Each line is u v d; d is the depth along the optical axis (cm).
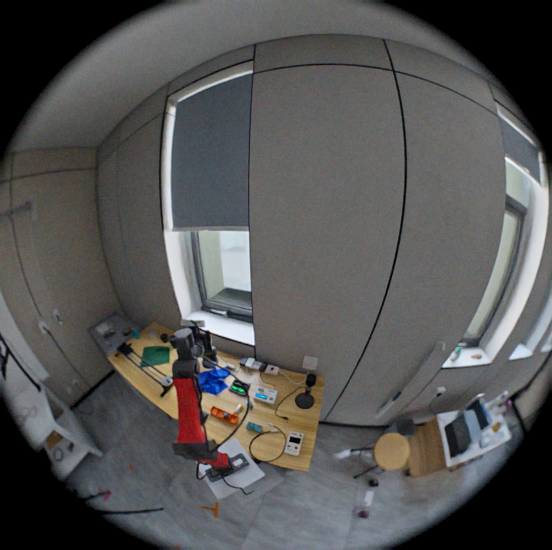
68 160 61.1
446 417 56.5
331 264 68.9
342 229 62.3
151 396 69.0
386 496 38.0
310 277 74.0
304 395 81.1
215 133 66.9
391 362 76.9
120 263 127.7
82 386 91.8
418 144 38.0
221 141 68.0
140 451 70.0
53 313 72.1
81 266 109.5
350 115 42.7
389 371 79.6
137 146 73.9
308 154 54.7
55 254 76.6
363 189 53.8
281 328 89.9
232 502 49.4
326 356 88.4
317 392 83.6
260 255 77.5
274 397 78.9
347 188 55.6
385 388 85.6
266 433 60.6
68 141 47.0
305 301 79.2
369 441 96.2
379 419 101.7
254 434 59.7
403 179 46.6
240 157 69.2
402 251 57.0
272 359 102.5
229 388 83.5
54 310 75.3
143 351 100.8
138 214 94.6
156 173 77.6
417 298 60.8
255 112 51.9
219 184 77.5
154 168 76.7
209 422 63.1
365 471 61.8
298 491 61.4
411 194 47.6
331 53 28.7
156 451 76.9
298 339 89.4
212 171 75.8
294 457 48.2
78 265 105.7
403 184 47.4
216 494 27.3
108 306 147.4
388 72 26.0
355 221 59.5
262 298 86.1
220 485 31.7
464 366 59.2
